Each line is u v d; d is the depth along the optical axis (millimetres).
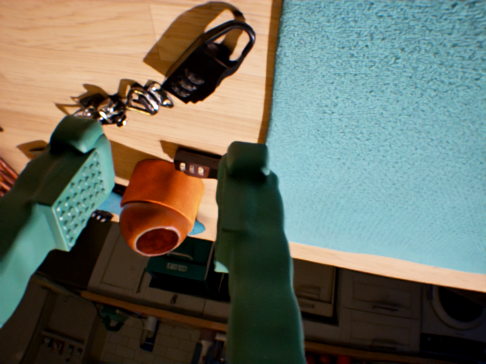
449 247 362
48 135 324
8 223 82
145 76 226
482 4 137
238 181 108
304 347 1824
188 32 187
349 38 165
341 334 1885
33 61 228
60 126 104
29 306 2237
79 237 2736
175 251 1851
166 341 2379
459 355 1856
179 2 170
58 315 2409
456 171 241
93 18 187
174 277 2255
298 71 191
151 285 1997
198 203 343
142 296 1943
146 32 192
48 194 91
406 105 197
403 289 2022
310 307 2009
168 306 1922
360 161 257
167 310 1912
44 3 182
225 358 2029
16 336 2133
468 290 1062
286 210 358
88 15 185
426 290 2053
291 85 201
